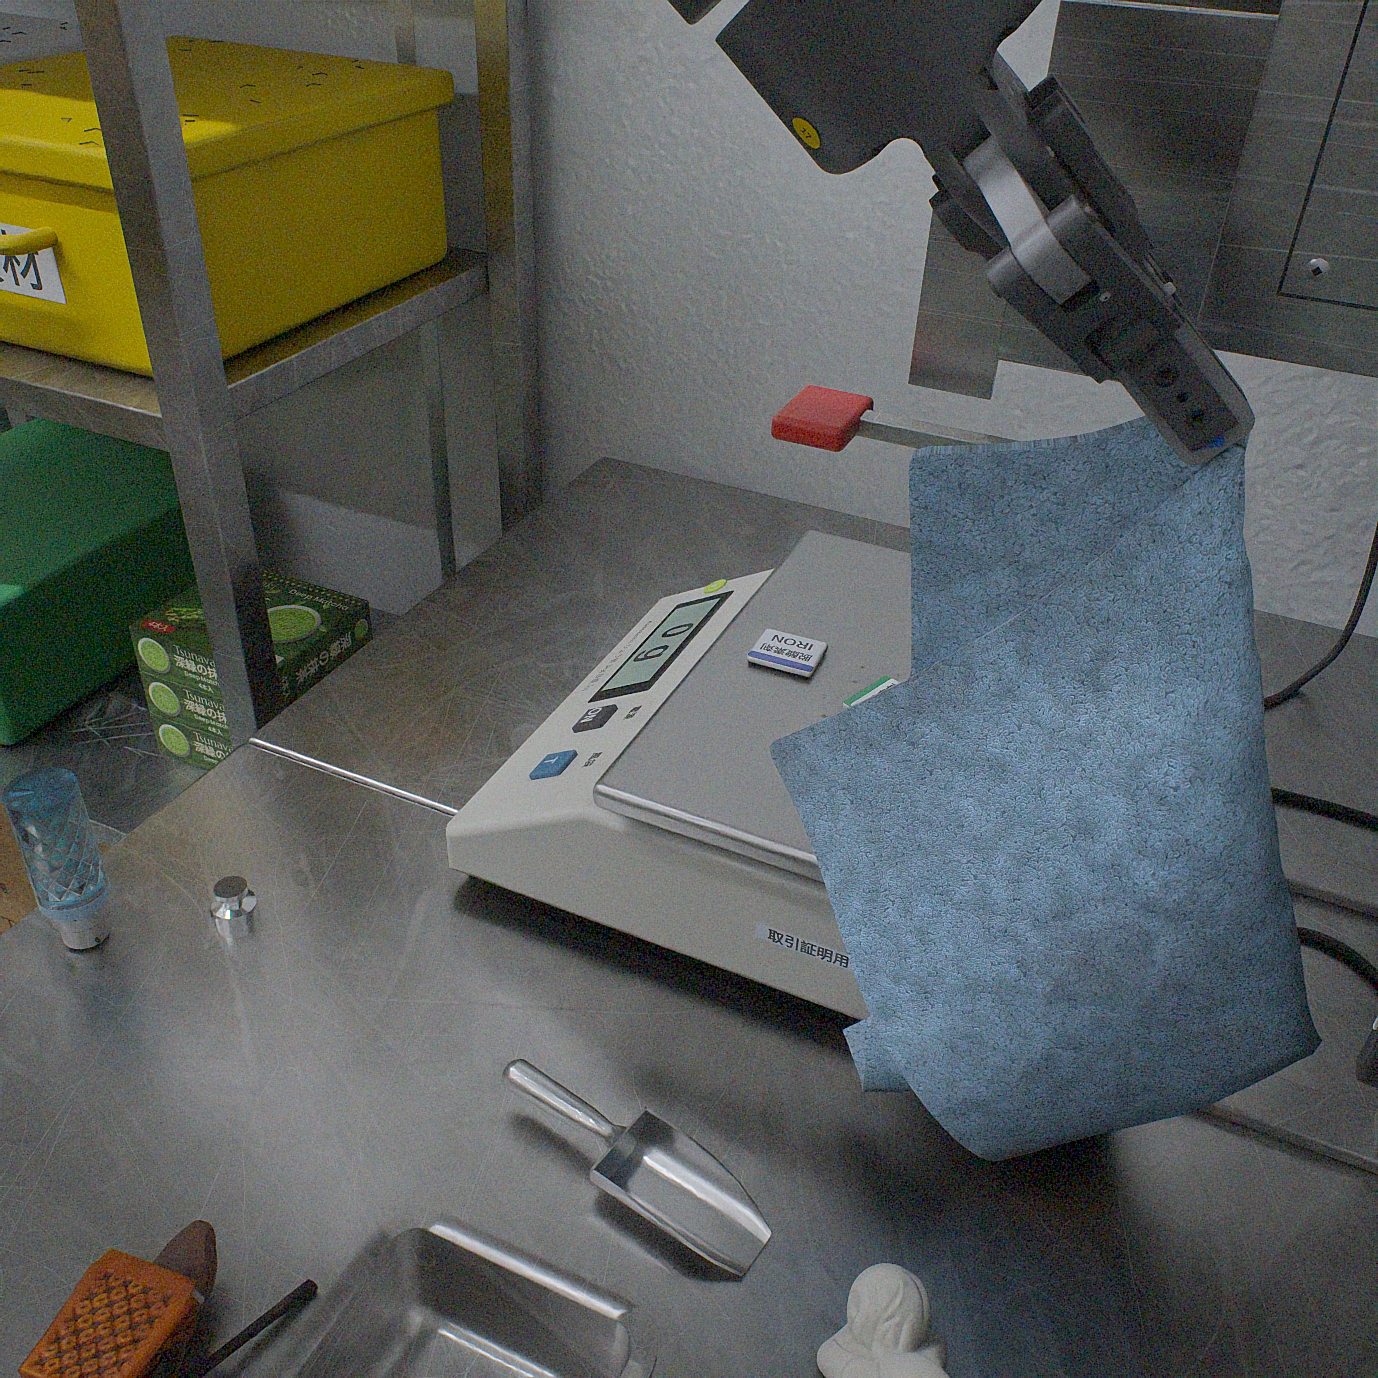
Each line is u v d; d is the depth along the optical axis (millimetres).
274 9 1073
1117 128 440
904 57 293
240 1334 466
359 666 836
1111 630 397
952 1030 484
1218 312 402
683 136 980
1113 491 380
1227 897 416
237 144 800
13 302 842
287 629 1079
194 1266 472
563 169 1036
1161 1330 489
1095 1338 486
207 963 623
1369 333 387
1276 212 381
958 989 476
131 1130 545
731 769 585
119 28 647
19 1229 507
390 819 714
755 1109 565
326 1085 568
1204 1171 547
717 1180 527
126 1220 512
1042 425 977
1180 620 383
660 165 1000
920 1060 498
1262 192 380
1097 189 319
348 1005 605
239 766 748
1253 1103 567
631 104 985
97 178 746
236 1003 604
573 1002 611
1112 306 307
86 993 605
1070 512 387
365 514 1329
